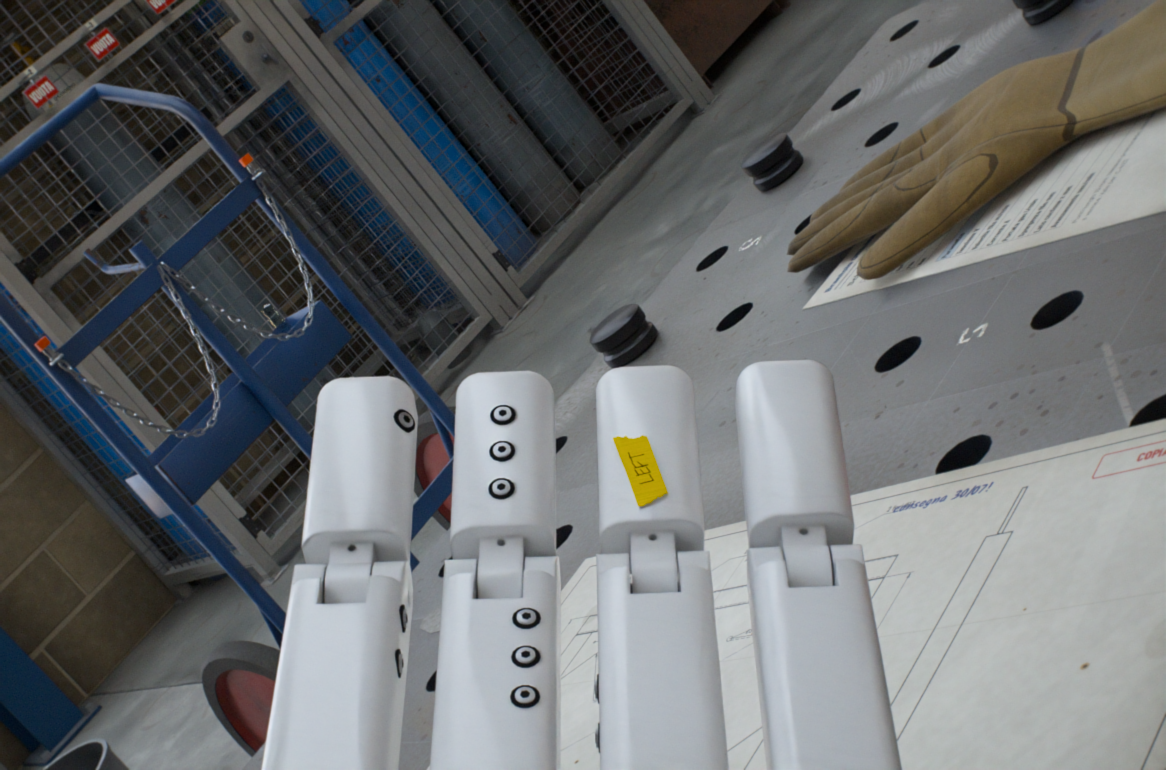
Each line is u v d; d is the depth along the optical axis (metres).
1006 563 0.652
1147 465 0.641
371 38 5.697
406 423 0.251
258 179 3.116
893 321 0.918
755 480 0.242
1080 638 0.582
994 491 0.701
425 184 5.257
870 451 0.809
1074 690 0.561
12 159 3.053
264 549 4.744
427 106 5.780
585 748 0.754
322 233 5.699
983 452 0.757
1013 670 0.593
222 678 3.088
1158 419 0.680
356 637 0.223
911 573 0.692
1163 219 0.801
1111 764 0.520
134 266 3.003
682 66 5.944
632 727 0.210
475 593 0.232
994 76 1.032
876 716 0.209
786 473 0.241
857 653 0.217
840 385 0.895
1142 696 0.536
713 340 1.083
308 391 5.331
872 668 0.215
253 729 3.170
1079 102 0.938
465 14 5.989
